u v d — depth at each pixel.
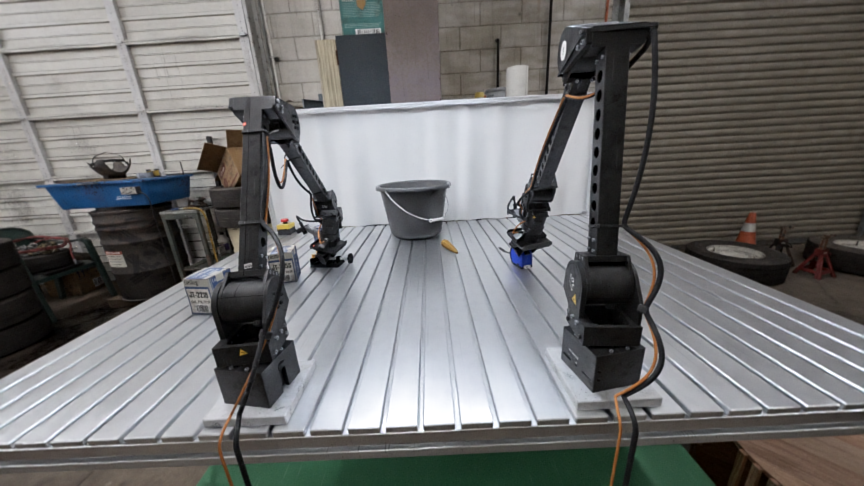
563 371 0.513
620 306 0.500
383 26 1.666
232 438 0.458
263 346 0.453
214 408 0.478
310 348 0.643
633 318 0.462
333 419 0.467
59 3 2.849
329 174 1.628
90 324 2.662
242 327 0.514
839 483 0.800
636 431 0.410
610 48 0.422
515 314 0.749
